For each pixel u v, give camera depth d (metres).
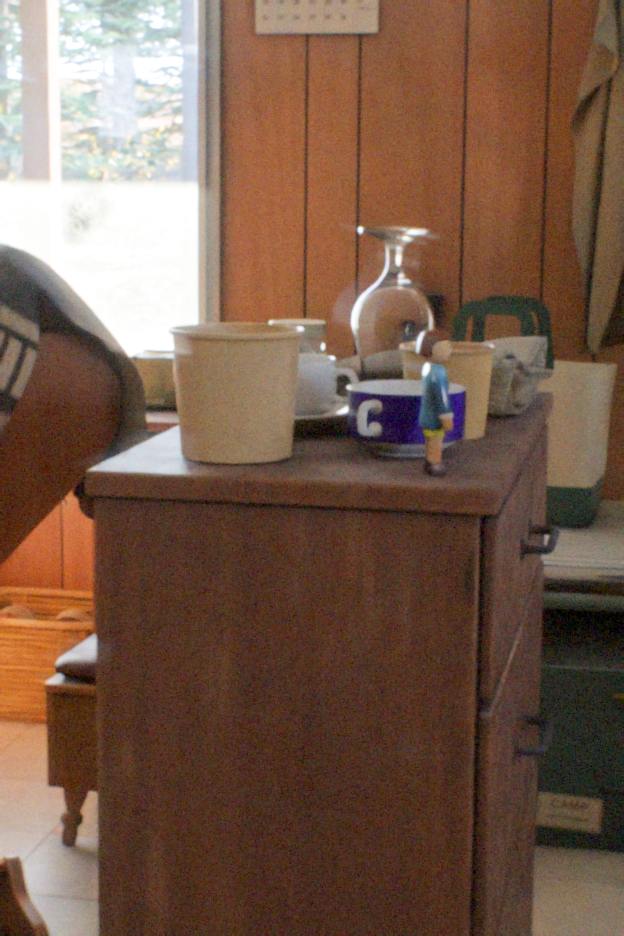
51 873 2.587
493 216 3.234
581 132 3.134
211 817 1.446
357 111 3.254
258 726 1.424
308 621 1.401
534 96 3.183
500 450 1.533
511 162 3.211
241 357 1.416
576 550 2.743
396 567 1.378
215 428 1.432
